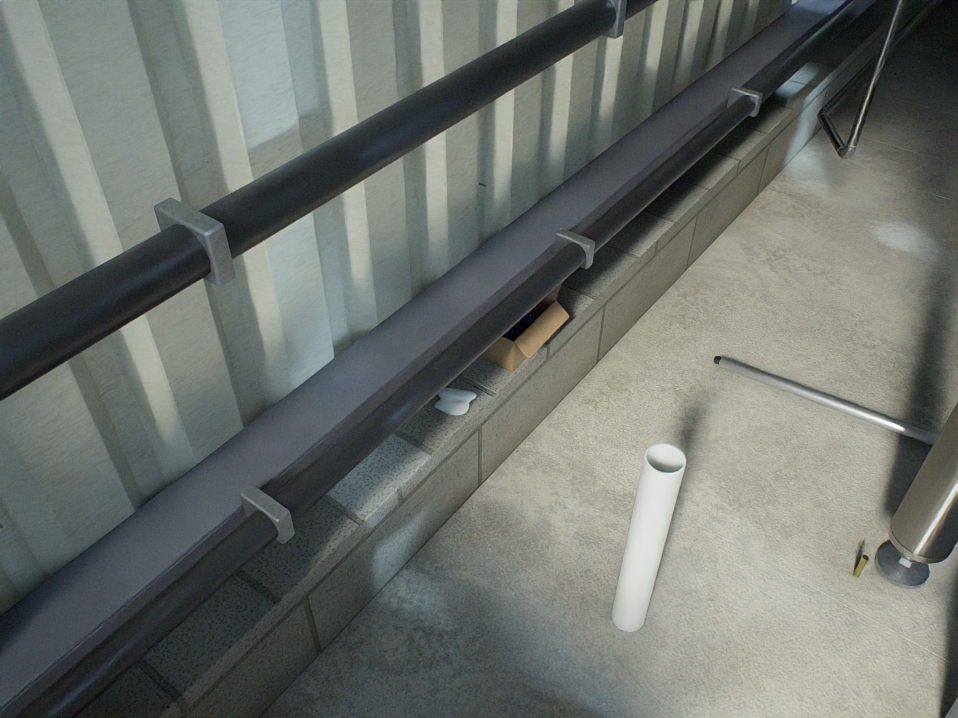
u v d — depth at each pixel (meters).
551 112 1.718
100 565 1.112
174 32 0.965
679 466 1.338
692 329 2.261
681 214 2.221
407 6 1.259
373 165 0.981
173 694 1.260
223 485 1.210
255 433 1.285
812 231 2.604
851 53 2.988
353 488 1.547
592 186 1.813
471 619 1.627
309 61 1.149
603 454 1.936
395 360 1.406
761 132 2.554
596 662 1.563
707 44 2.171
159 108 0.961
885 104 3.241
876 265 2.475
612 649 1.582
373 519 1.520
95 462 1.084
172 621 1.045
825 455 1.935
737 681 1.536
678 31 1.992
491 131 1.573
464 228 1.579
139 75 0.907
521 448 1.949
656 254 2.178
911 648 1.584
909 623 1.622
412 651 1.578
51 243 0.950
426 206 1.498
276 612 1.381
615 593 1.669
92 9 0.836
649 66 1.982
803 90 2.766
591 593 1.669
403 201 1.389
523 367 1.788
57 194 0.929
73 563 1.114
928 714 1.491
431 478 1.645
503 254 1.628
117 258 0.793
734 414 2.030
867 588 1.678
